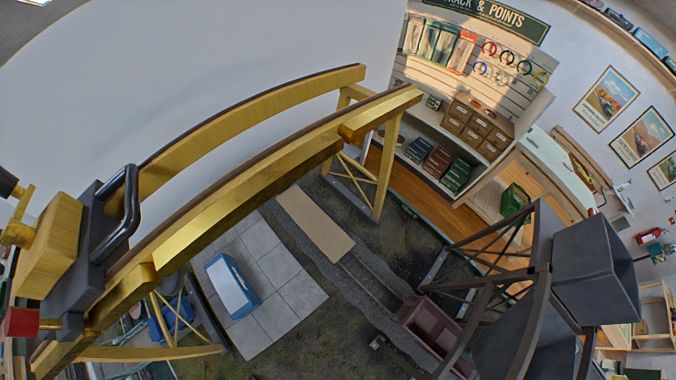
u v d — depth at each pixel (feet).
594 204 1.247
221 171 1.680
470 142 3.030
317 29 1.229
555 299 0.225
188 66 0.818
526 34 1.323
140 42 0.491
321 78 0.538
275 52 1.185
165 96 0.835
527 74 1.655
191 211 0.252
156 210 1.303
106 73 0.444
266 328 0.874
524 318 0.241
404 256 1.129
